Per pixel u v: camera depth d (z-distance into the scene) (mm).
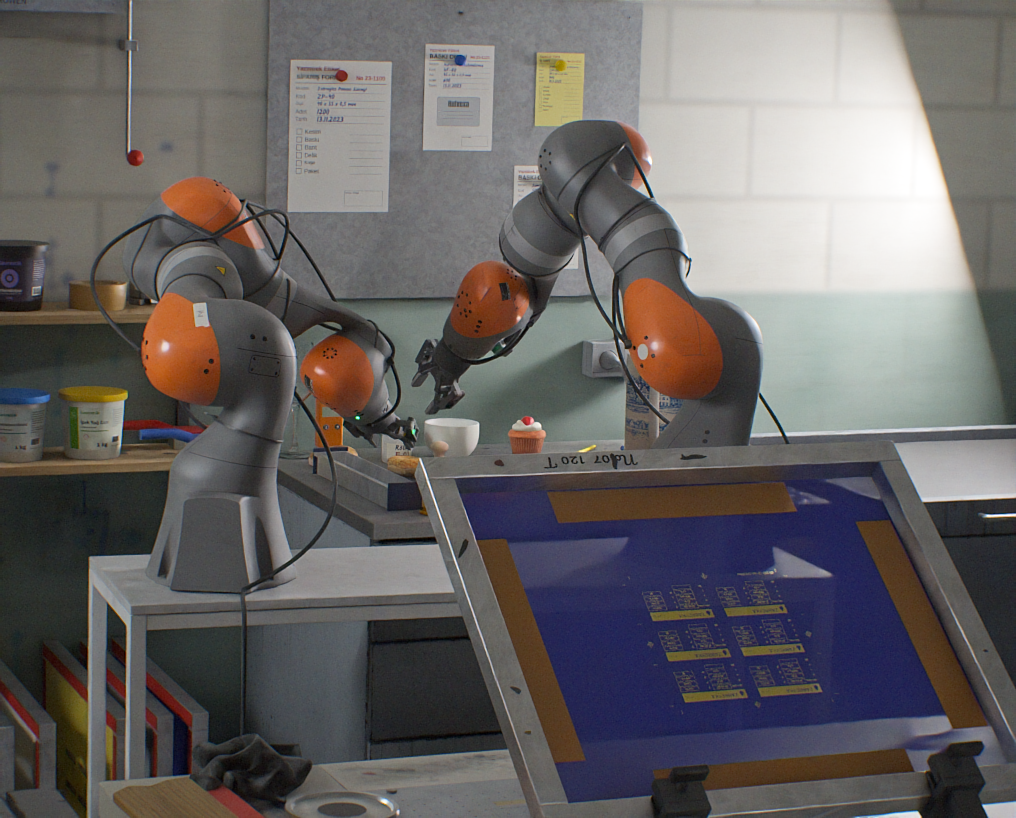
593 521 3018
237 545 4193
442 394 5508
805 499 3133
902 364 5906
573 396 5619
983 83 5878
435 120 5398
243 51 5244
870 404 5890
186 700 4837
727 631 2953
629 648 2898
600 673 2863
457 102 5409
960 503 4942
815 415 5843
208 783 3066
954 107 5860
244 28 5238
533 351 5570
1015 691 2963
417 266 5430
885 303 5867
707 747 2829
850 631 3002
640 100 5577
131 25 5153
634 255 4568
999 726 2940
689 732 2837
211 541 4192
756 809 2749
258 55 5256
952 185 5887
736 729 2857
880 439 5717
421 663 4720
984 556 4979
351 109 5328
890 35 5774
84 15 5116
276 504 4307
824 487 3155
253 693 5353
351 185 5351
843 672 2956
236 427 4252
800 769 2839
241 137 5268
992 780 2862
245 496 4237
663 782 2700
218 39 5221
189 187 4575
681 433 4532
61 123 5130
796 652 2958
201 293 4305
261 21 5248
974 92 5873
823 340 5823
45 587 5253
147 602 4130
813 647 2970
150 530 5317
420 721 4736
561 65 5469
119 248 5209
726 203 5686
